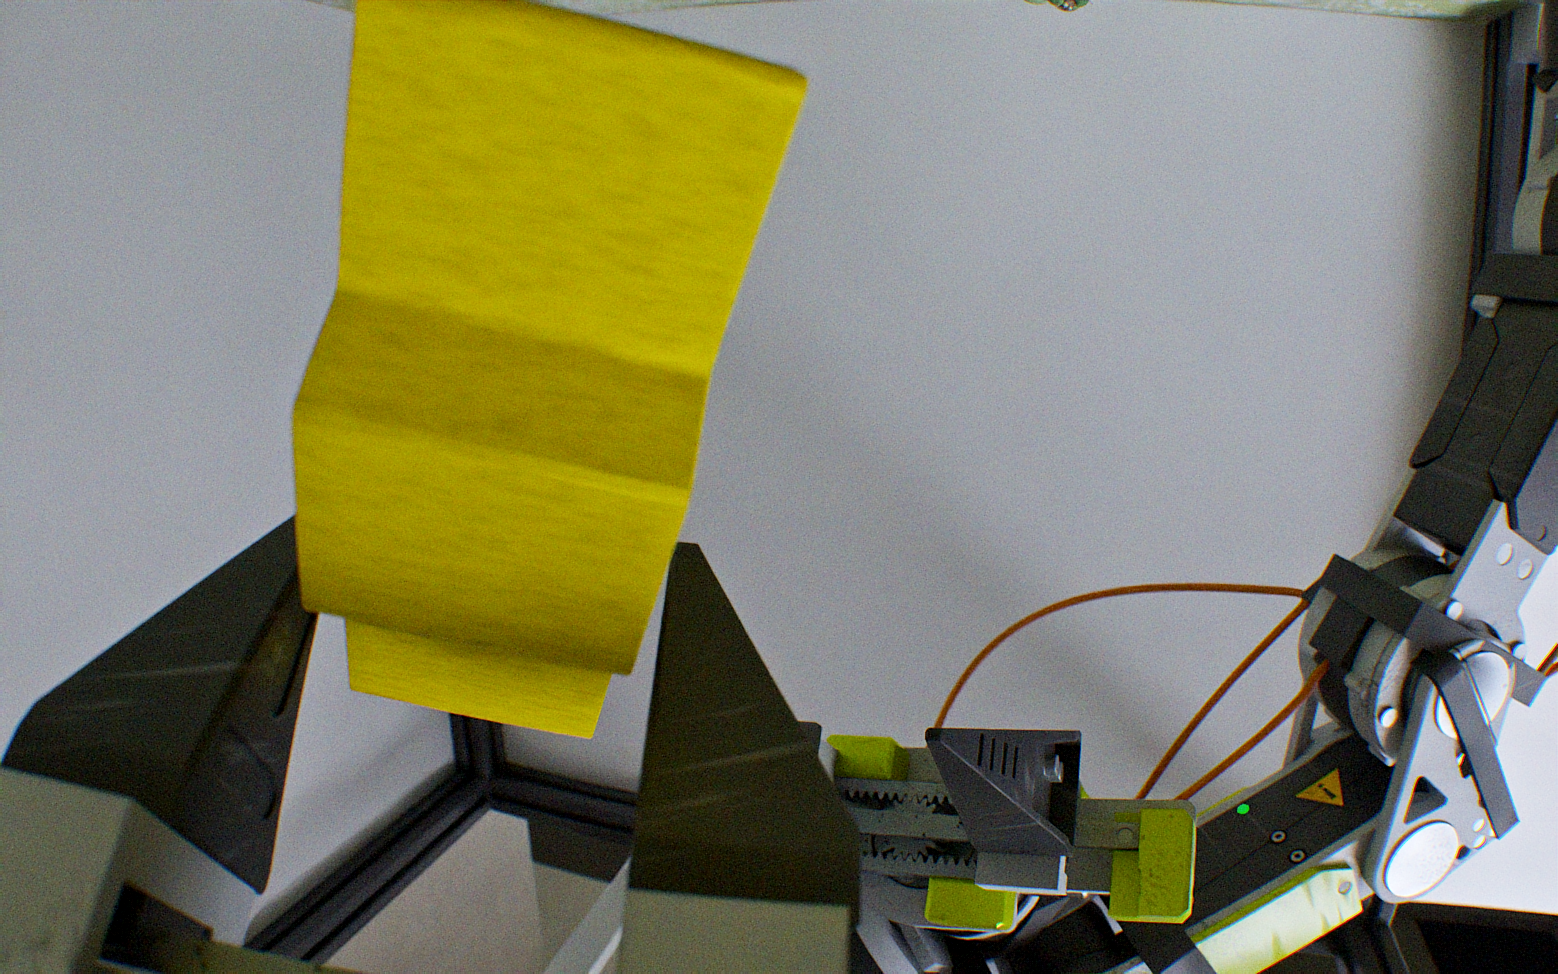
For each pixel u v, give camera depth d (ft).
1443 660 0.959
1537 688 1.002
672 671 0.402
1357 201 1.978
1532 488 0.941
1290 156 2.007
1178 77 2.049
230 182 1.937
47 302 1.524
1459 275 1.932
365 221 0.294
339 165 2.279
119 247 1.671
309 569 0.338
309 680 2.339
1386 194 1.951
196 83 1.791
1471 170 1.871
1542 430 0.933
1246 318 2.123
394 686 0.478
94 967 0.247
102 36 1.542
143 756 0.314
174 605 0.382
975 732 0.683
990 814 0.714
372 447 0.300
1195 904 1.104
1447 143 1.877
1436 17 1.804
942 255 2.319
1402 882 1.029
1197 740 2.373
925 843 0.862
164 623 0.372
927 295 2.352
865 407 2.463
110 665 0.346
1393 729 1.015
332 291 2.321
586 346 0.328
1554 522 0.954
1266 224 2.060
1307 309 2.071
